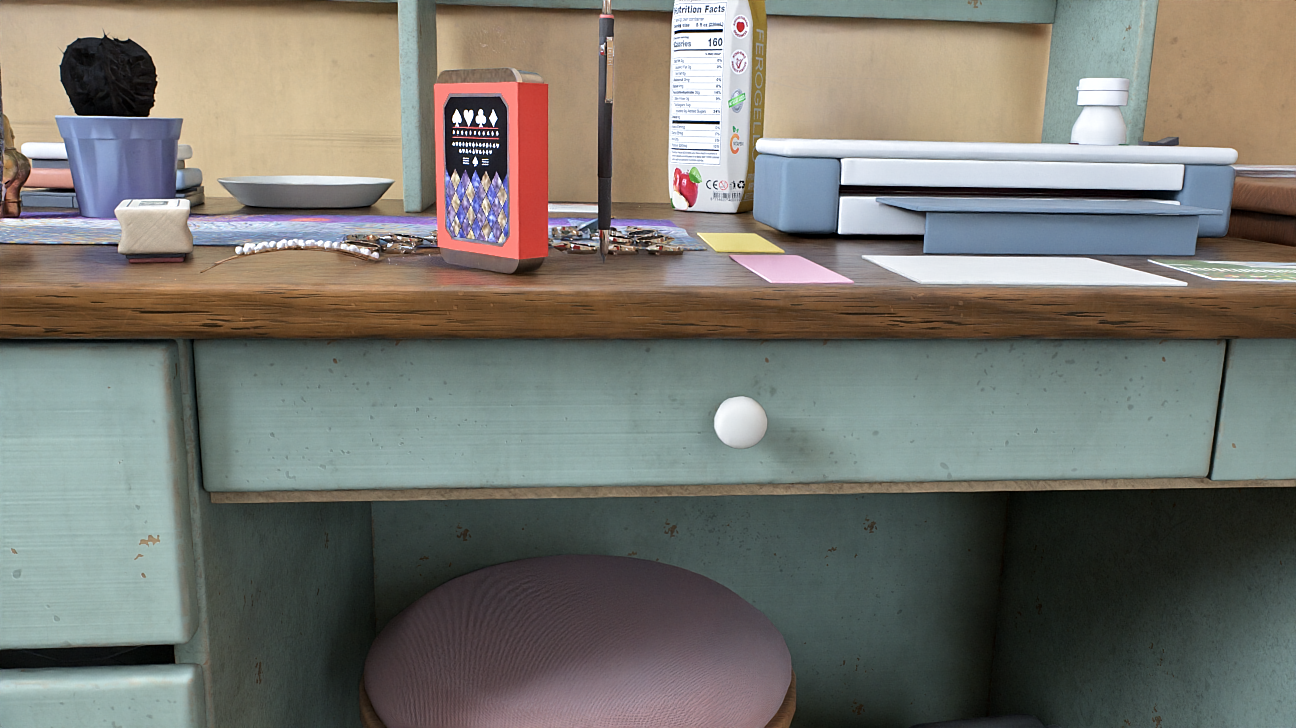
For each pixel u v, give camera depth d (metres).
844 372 0.560
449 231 0.569
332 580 0.890
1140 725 0.916
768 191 0.780
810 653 1.185
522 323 0.506
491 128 0.532
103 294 0.484
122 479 0.514
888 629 1.189
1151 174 0.760
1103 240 0.686
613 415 0.551
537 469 0.553
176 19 1.038
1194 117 1.165
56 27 1.029
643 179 1.117
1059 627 1.058
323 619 0.852
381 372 0.534
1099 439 0.583
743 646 0.759
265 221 0.776
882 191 0.818
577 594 0.825
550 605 0.805
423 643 0.753
